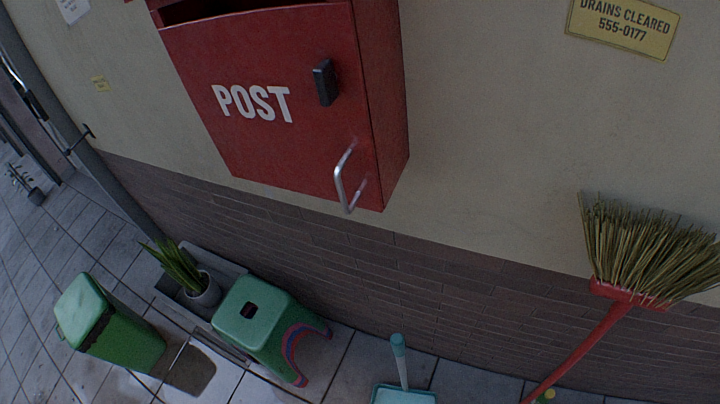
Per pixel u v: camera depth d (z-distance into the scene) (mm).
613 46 247
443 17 312
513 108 361
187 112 649
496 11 283
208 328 1139
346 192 422
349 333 1428
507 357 1017
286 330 1077
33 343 1478
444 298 829
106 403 1232
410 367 1286
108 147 1079
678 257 316
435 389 1207
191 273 1215
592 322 637
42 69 839
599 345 709
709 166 266
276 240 986
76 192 2563
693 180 292
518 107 356
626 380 832
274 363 1045
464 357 1187
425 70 374
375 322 1249
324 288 1155
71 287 1130
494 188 472
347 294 1103
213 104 391
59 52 687
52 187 2758
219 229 1159
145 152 929
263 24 268
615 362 754
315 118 340
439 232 614
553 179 410
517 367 1070
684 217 334
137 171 1118
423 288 836
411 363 1297
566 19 254
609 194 380
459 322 919
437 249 662
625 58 249
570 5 241
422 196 555
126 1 268
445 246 642
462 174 479
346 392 1248
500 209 500
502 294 698
